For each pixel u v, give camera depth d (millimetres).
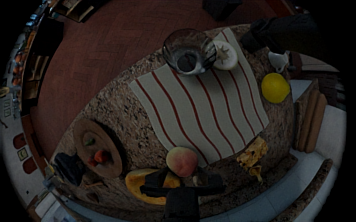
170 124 263
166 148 282
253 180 315
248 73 211
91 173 364
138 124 269
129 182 288
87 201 564
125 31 914
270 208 150
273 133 251
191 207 102
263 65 197
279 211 103
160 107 252
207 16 802
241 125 250
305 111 187
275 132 249
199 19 830
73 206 503
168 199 127
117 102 256
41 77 992
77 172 277
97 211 450
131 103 254
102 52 999
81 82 1125
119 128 276
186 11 800
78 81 1121
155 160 298
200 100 242
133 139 283
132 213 425
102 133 266
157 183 171
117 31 910
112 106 260
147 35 935
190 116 254
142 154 295
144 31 918
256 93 222
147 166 307
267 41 99
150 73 230
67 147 339
